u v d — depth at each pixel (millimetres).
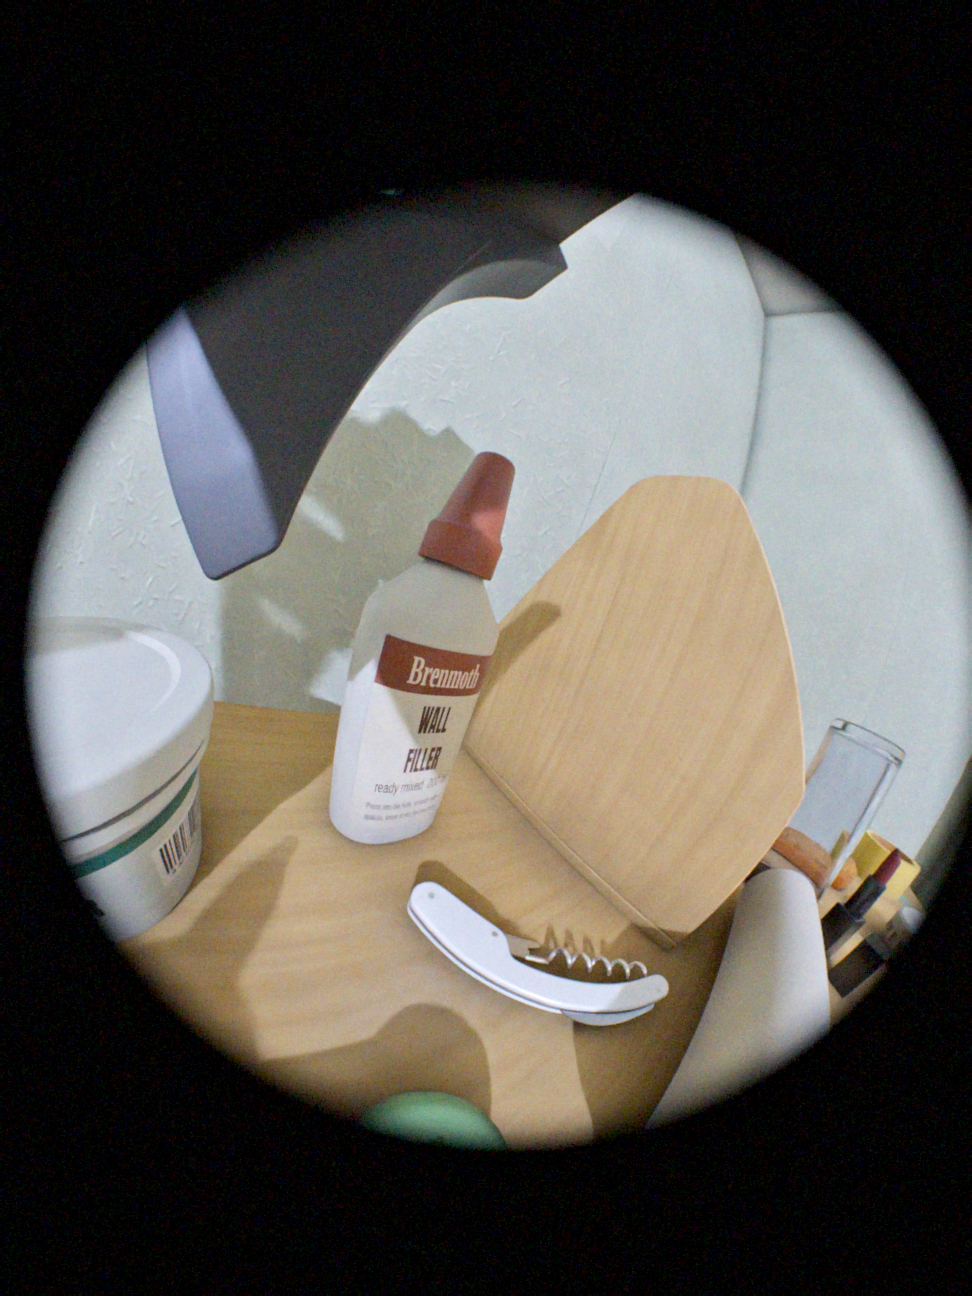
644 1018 62
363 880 97
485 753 218
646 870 117
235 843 79
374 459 193
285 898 72
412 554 247
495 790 199
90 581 85
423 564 101
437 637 96
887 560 351
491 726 217
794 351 430
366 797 105
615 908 122
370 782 103
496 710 215
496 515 100
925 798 230
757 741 94
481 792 191
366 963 64
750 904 99
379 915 85
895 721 325
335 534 201
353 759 101
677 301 264
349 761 102
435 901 90
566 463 298
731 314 354
